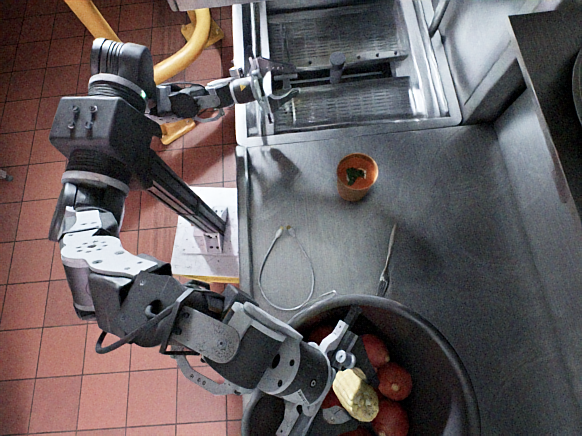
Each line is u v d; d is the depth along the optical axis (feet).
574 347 2.153
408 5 3.257
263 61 2.287
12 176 6.326
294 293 2.513
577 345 2.127
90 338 5.344
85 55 7.109
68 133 1.674
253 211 2.731
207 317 0.859
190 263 4.007
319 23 3.822
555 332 2.312
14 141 6.578
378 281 2.497
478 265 2.481
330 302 1.706
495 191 2.640
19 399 5.145
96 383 5.136
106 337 5.331
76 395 5.104
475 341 2.330
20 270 5.769
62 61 7.104
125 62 1.892
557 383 2.220
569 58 1.147
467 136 2.797
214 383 0.969
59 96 6.832
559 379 2.226
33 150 6.485
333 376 1.034
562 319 2.235
